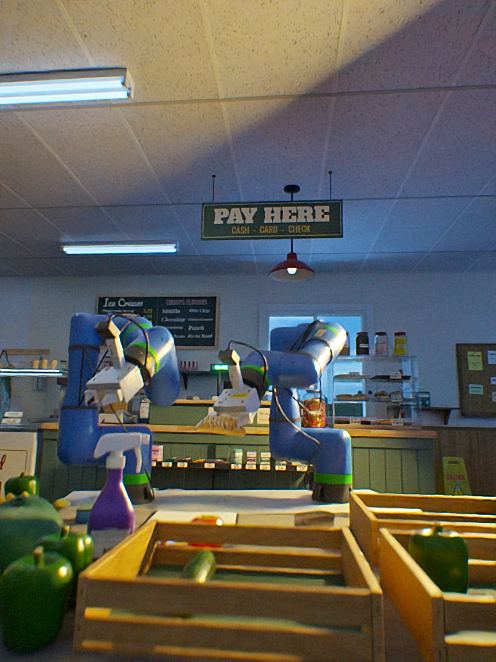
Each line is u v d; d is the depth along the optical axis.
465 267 5.141
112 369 1.096
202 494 1.682
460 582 0.619
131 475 1.485
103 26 2.020
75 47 2.140
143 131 2.768
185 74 2.296
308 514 1.112
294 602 0.485
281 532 0.754
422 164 3.068
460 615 0.468
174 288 5.572
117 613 0.570
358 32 2.025
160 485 2.958
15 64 2.253
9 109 2.587
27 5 1.924
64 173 3.277
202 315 5.460
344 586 0.675
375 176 3.233
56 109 2.578
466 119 2.599
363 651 0.470
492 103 2.463
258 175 3.250
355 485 2.842
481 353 5.066
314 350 1.365
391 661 0.491
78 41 2.102
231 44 2.104
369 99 2.450
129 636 0.495
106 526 0.781
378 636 0.472
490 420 4.941
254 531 0.758
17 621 0.485
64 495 3.006
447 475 4.547
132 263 5.231
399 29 2.005
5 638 0.488
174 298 5.534
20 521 0.719
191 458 2.916
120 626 0.498
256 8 1.916
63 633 0.539
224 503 1.522
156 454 2.857
